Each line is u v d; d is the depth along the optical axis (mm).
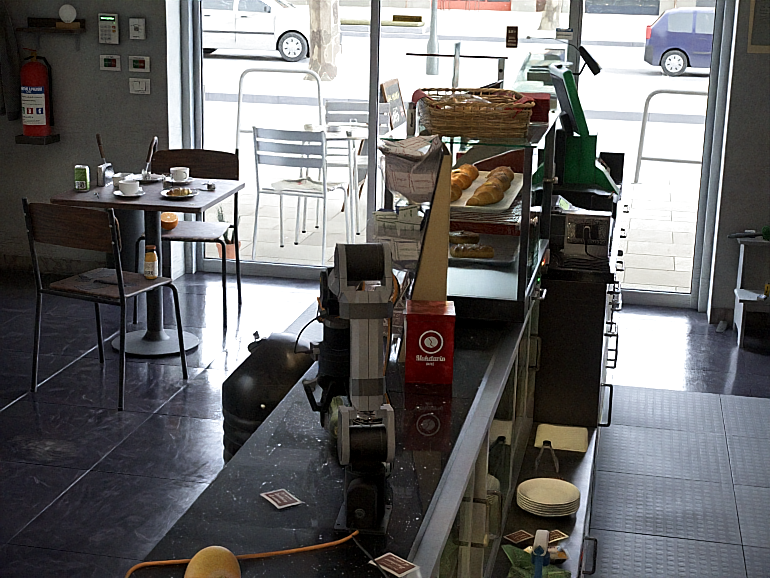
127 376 5452
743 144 6237
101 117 6918
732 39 6313
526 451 3526
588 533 3768
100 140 6764
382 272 1924
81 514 4093
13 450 4607
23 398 5151
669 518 4169
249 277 7204
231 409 3461
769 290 6055
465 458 2310
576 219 3787
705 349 6042
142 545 3887
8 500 4185
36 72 6750
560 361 3697
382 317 1894
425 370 2602
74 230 4948
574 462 3455
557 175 4521
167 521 4057
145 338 5860
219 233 6214
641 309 6726
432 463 2192
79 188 5600
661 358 5886
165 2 6682
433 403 2492
